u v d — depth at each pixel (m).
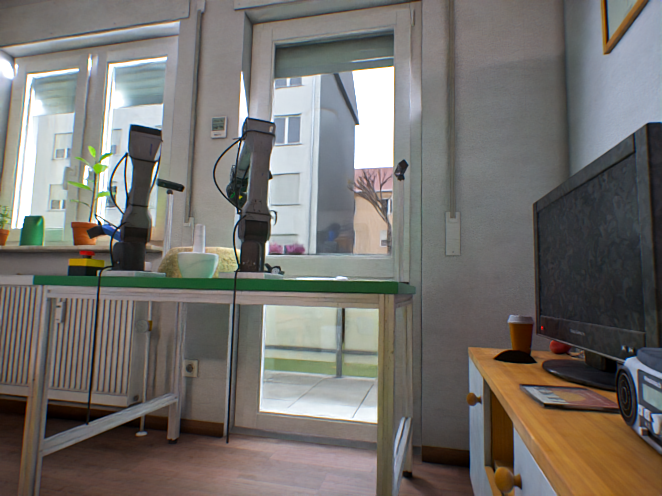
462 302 1.709
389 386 0.929
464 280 1.717
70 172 2.371
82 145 2.381
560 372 0.939
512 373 0.980
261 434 1.922
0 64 2.511
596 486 0.404
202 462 1.611
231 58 2.102
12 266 2.296
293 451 1.743
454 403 1.675
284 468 1.575
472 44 1.815
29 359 2.047
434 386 1.700
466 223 1.739
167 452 1.699
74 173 2.352
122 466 1.557
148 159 1.120
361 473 1.548
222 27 2.135
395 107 1.960
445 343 1.708
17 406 2.172
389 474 0.908
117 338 1.930
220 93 2.095
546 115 1.709
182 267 1.247
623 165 0.788
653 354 0.505
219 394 1.922
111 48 2.422
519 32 1.772
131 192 1.151
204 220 2.039
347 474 1.537
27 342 2.051
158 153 1.141
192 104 2.100
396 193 1.906
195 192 2.068
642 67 1.093
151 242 2.215
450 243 1.740
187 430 1.926
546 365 1.030
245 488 1.409
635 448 0.509
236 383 2.015
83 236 2.070
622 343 0.780
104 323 1.966
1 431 1.893
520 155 1.717
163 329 2.028
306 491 1.399
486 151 1.751
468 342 1.687
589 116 1.456
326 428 1.867
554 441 0.527
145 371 1.924
